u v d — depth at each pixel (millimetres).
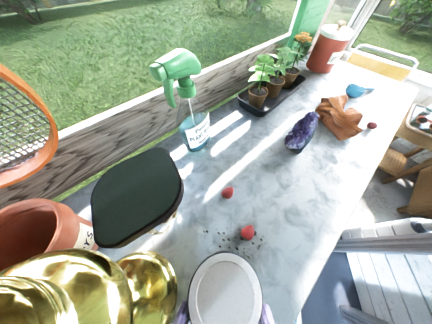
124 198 152
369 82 576
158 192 156
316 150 388
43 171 259
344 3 4887
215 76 398
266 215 296
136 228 137
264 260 256
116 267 127
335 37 499
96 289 107
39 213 217
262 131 419
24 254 214
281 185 332
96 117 274
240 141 397
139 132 343
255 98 420
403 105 504
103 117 274
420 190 1141
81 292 104
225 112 457
